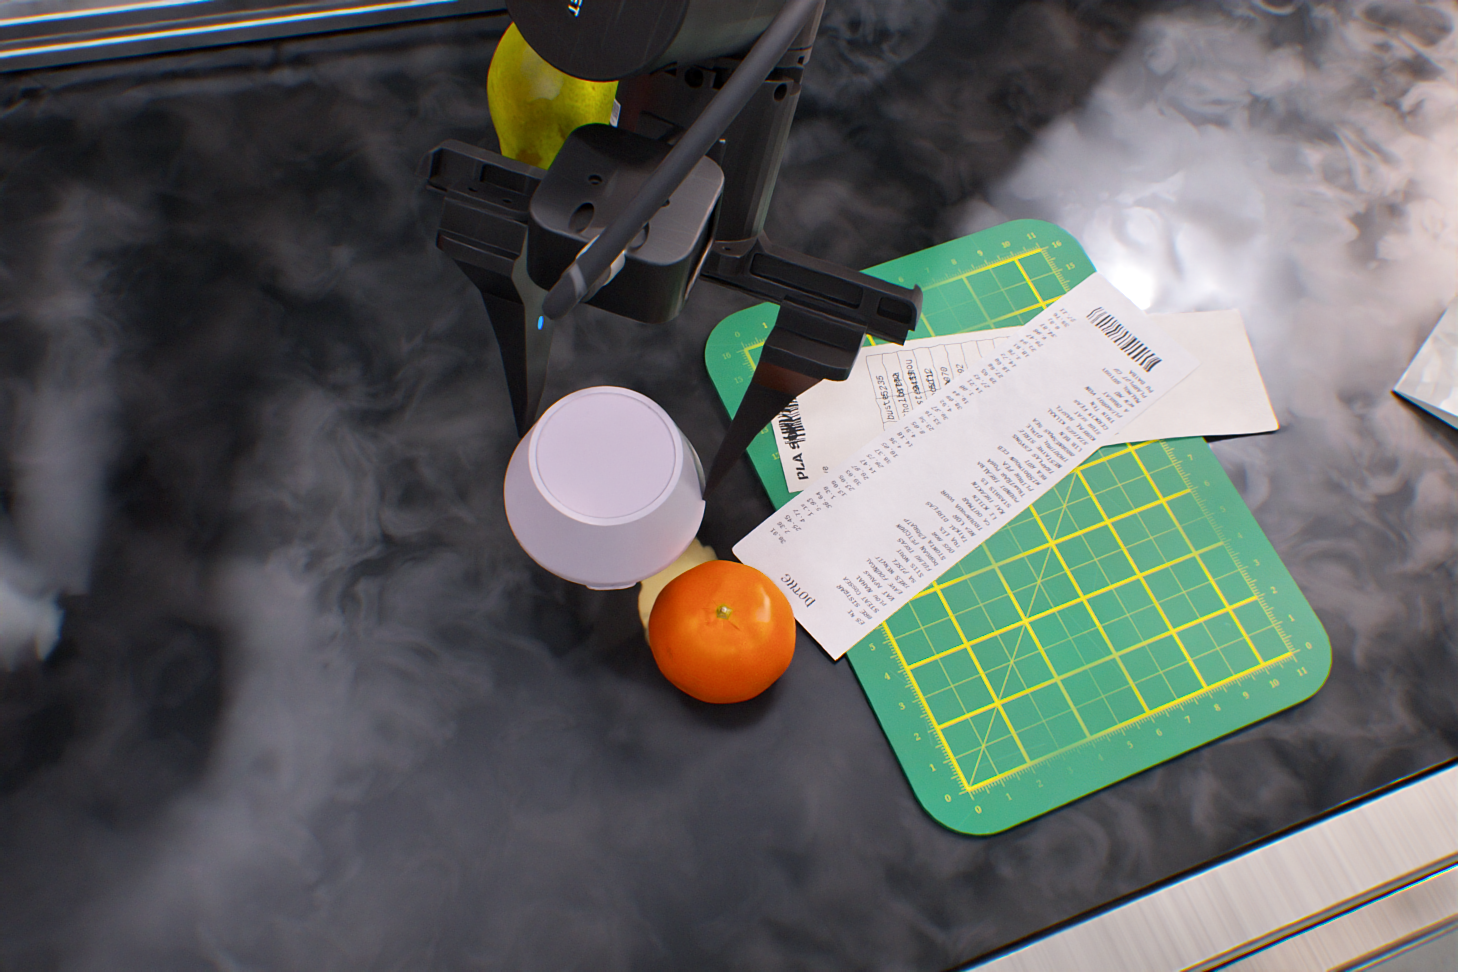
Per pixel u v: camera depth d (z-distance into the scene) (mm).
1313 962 1073
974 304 693
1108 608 629
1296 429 676
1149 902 579
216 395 653
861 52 760
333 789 581
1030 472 654
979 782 593
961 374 674
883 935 568
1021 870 581
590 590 623
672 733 598
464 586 621
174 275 679
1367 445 674
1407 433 678
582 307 684
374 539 628
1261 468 666
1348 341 699
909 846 583
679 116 498
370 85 733
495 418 656
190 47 734
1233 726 609
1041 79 758
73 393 650
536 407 591
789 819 585
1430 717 619
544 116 658
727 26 447
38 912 555
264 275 682
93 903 557
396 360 666
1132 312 694
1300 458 669
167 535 623
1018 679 613
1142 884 582
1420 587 645
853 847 582
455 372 665
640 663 610
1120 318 692
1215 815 595
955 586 630
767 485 646
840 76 752
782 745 598
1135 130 747
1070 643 621
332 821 575
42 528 622
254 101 725
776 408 549
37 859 563
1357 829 596
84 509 626
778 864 577
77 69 727
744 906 570
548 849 575
